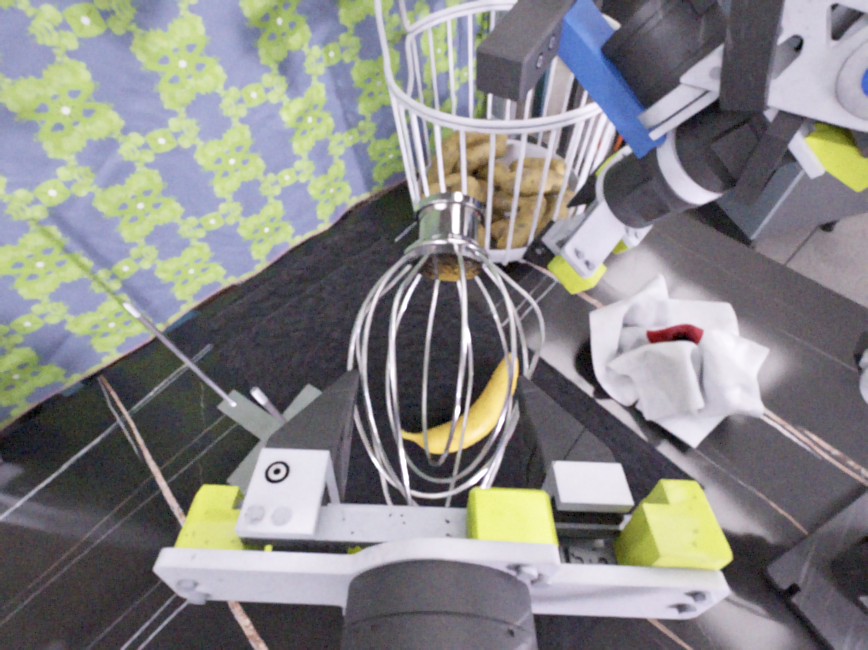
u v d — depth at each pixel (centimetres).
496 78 24.8
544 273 67.7
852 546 43.8
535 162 73.8
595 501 13.9
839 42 18.3
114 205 53.1
